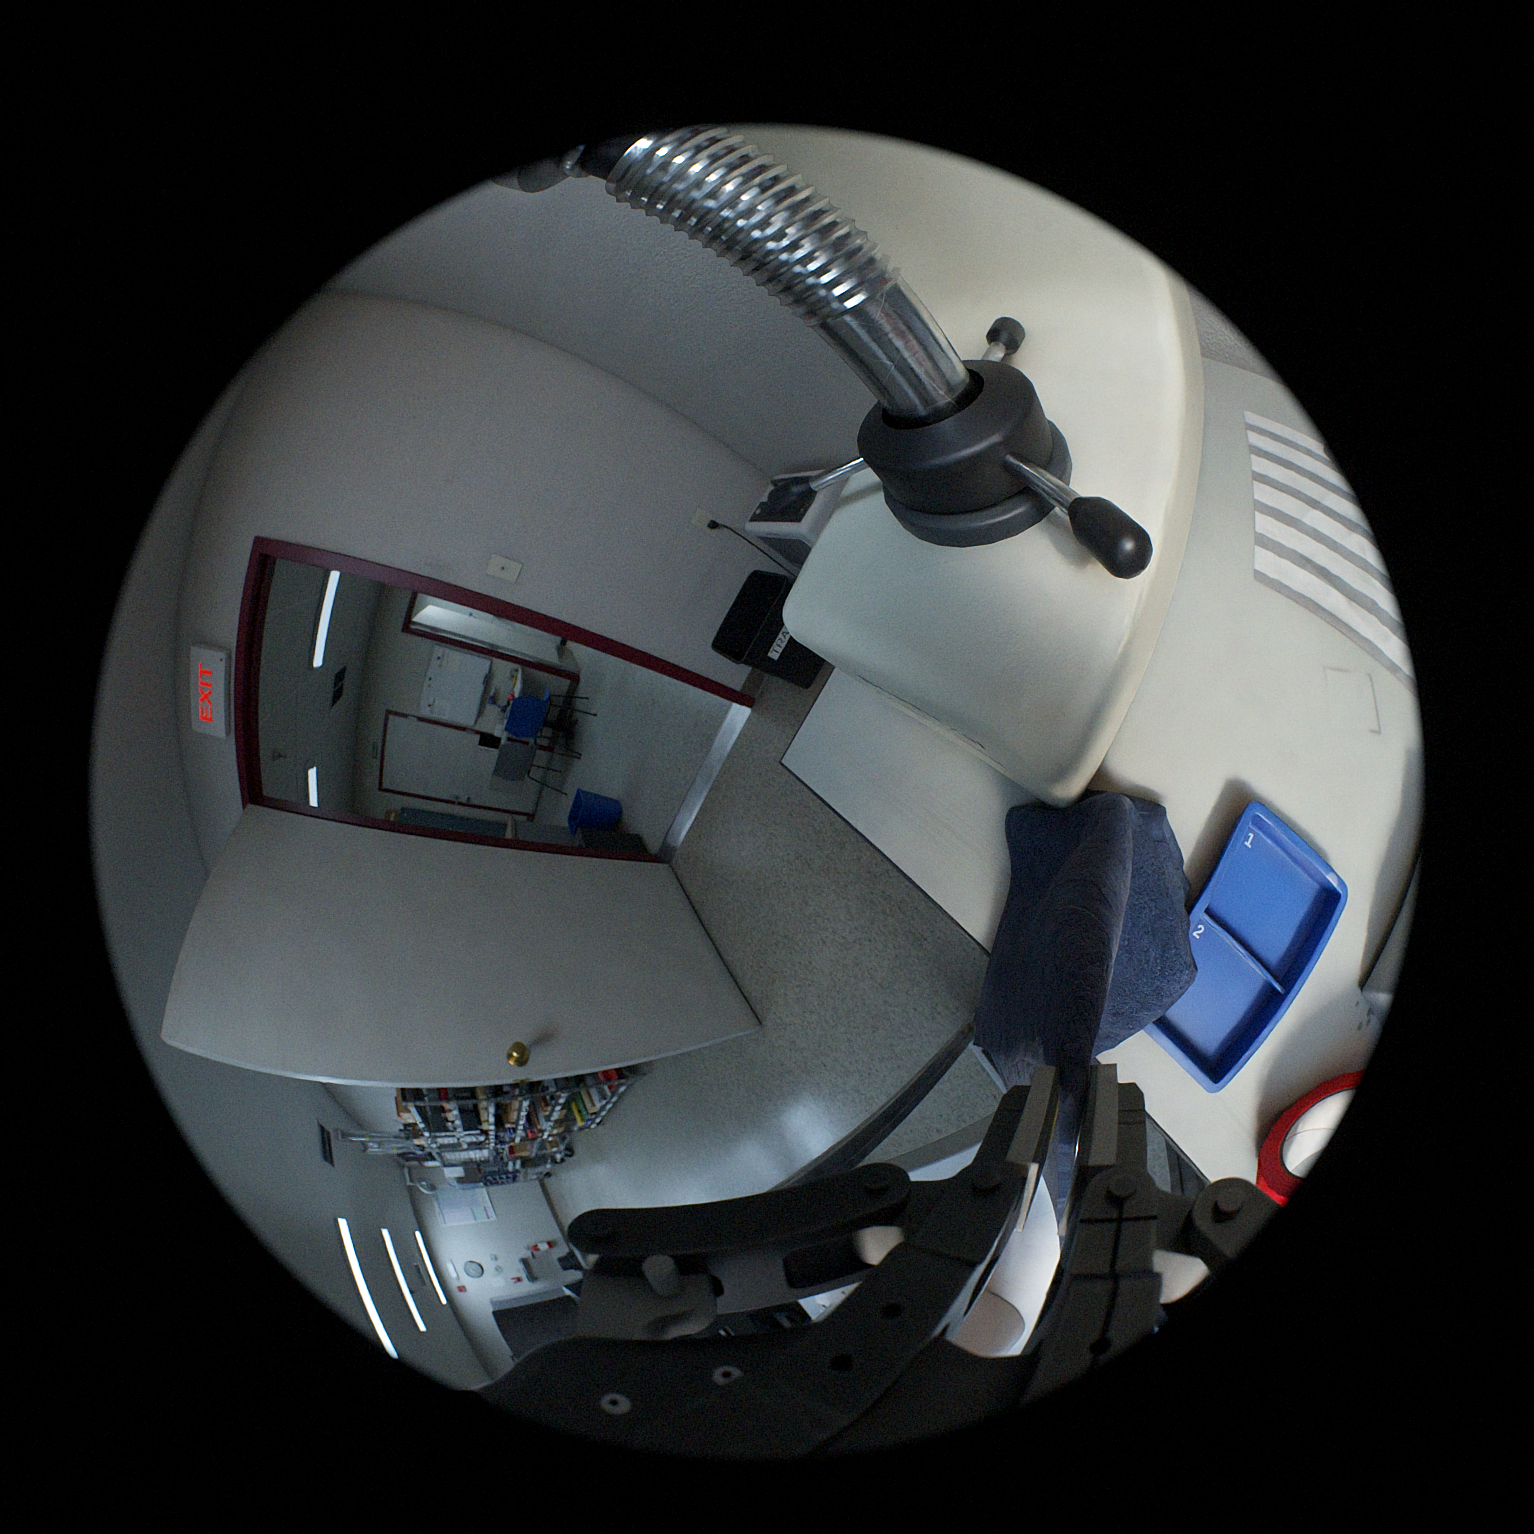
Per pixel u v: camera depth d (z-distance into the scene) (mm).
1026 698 118
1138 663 124
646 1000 1265
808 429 778
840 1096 1118
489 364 505
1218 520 105
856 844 1297
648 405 849
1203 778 139
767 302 343
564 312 403
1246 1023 79
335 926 703
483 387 550
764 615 1488
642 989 1299
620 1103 2196
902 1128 926
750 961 1551
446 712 3409
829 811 1402
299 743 1507
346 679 2198
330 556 563
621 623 1290
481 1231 2518
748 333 451
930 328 60
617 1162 2167
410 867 1078
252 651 509
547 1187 3851
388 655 2715
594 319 442
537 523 932
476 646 3296
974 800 263
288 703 1239
